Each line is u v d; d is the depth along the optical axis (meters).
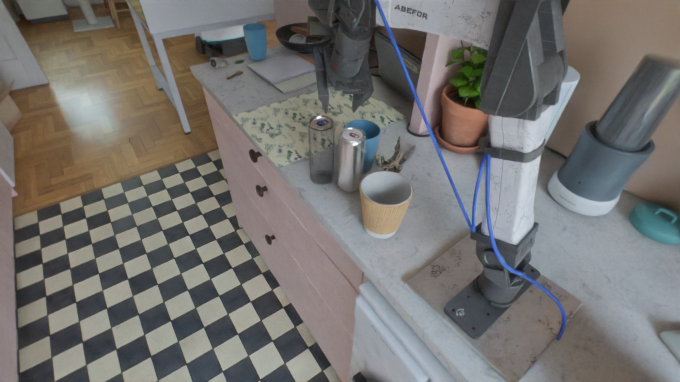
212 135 2.543
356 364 0.927
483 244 0.544
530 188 0.469
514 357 0.543
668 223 0.733
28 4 3.956
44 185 2.124
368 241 0.716
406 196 0.696
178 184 2.156
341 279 0.881
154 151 2.392
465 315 0.581
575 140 0.900
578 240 0.729
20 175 2.185
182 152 2.389
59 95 2.920
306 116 1.060
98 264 1.722
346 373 1.199
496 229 0.514
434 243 0.715
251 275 1.694
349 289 0.861
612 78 0.784
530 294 0.623
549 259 0.692
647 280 0.661
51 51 3.569
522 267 0.566
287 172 0.869
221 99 1.126
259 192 1.116
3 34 2.720
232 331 1.491
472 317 0.579
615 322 0.599
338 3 0.544
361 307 0.698
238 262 1.747
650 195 0.809
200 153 2.383
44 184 2.131
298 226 1.012
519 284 0.560
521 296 0.620
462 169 0.891
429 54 0.861
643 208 0.766
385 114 1.078
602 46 0.776
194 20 2.119
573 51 0.827
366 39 0.560
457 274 0.651
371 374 0.853
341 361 1.193
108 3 4.301
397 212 0.654
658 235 0.722
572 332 0.584
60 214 1.958
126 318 1.523
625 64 0.755
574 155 0.752
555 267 0.678
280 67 1.269
